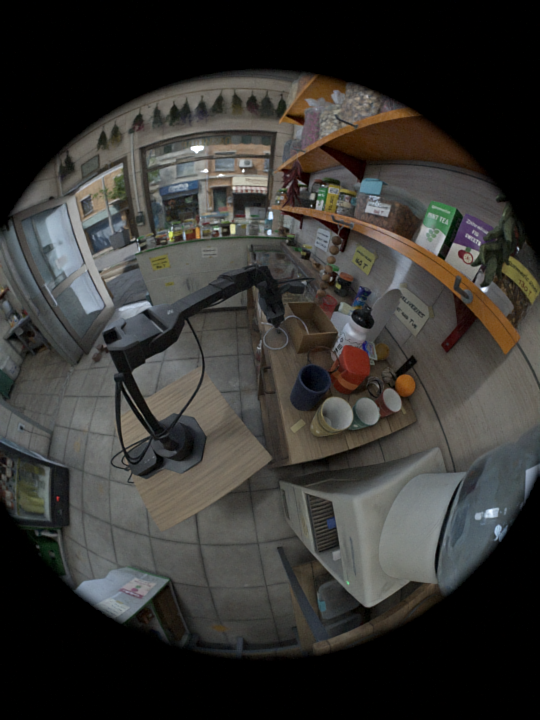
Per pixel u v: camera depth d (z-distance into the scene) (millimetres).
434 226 139
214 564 546
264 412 1190
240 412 1268
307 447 353
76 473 670
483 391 165
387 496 196
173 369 1460
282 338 562
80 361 1400
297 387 357
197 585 397
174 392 593
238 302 1907
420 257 167
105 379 1305
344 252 690
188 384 620
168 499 361
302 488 495
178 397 583
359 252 580
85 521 432
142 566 386
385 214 233
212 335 1757
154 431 325
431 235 156
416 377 407
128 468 365
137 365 193
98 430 983
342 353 399
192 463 440
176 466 426
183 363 1510
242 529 745
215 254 1382
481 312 86
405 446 428
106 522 526
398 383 428
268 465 939
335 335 485
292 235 1171
